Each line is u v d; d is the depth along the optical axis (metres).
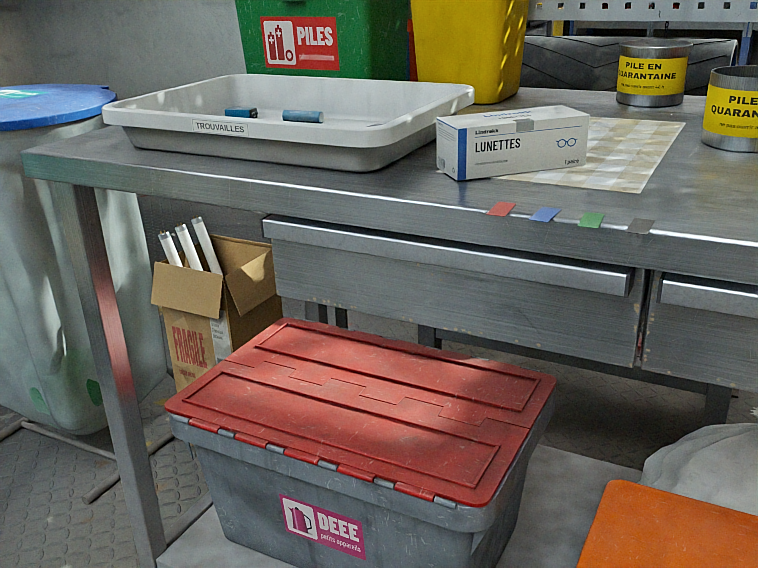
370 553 1.212
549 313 0.794
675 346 0.742
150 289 1.969
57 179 1.039
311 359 1.389
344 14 1.263
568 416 1.963
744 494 1.202
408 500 1.067
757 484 1.196
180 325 1.740
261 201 0.881
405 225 0.800
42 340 2.463
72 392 1.761
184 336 1.749
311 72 1.342
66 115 1.486
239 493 1.309
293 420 1.216
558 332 0.797
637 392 2.056
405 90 1.113
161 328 2.513
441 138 0.862
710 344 0.724
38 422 2.024
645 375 1.726
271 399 1.276
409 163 0.919
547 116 0.851
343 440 1.162
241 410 1.248
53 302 2.736
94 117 1.560
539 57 1.684
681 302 0.691
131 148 1.044
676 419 1.934
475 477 1.070
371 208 0.812
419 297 0.865
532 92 1.333
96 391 1.790
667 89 1.160
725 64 1.515
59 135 4.284
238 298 1.643
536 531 1.402
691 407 1.981
